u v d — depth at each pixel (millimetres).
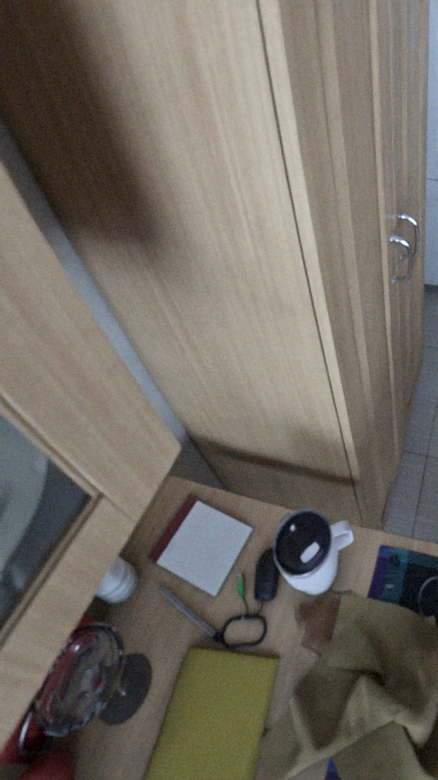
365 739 532
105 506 326
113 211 539
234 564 695
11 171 513
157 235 547
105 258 599
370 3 616
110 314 690
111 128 463
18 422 256
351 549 724
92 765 494
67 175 519
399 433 1347
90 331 304
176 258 565
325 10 462
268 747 520
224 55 390
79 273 626
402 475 1463
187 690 554
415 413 1656
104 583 600
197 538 718
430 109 1666
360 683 563
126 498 348
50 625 279
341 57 519
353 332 727
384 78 714
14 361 249
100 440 318
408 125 954
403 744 514
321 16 458
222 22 373
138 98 434
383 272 903
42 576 276
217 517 748
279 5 360
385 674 587
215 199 491
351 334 689
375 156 746
